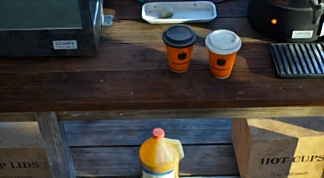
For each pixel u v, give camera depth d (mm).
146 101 1250
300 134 1648
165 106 1261
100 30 1508
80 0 1239
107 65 1371
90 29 1304
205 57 1388
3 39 1344
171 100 1251
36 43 1355
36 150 1710
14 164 1763
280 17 1370
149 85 1298
